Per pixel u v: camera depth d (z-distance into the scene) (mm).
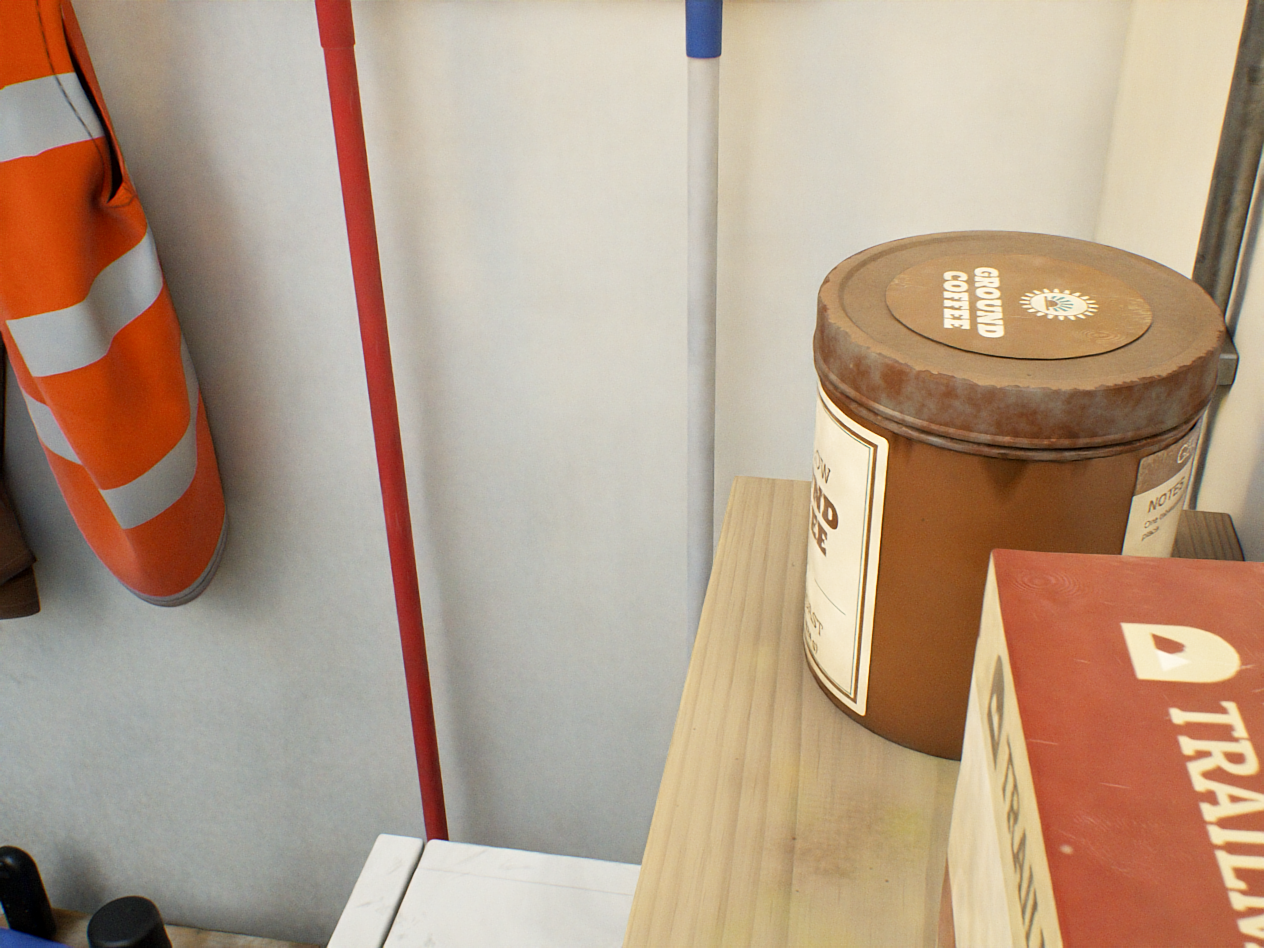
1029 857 214
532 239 1189
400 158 1173
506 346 1248
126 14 1151
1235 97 582
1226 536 603
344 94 1077
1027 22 1027
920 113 1075
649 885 442
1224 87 696
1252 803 209
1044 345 433
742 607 566
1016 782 228
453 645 1444
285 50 1142
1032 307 457
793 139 1104
